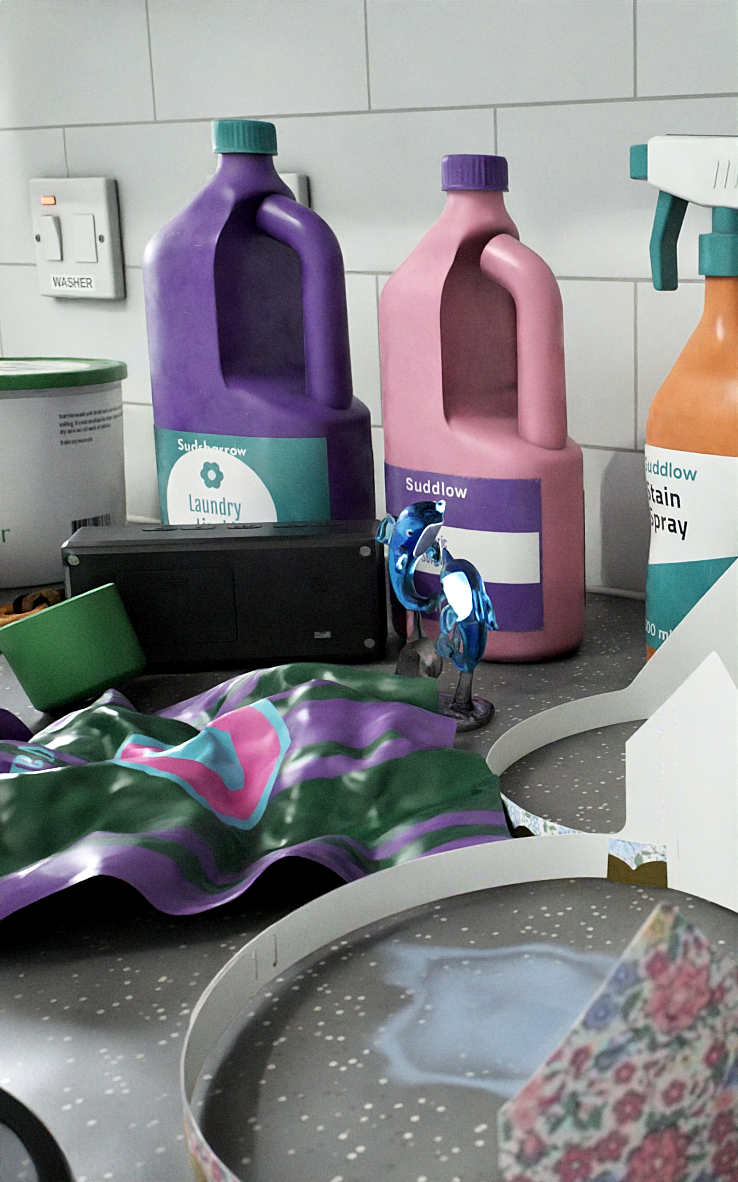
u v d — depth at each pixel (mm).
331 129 876
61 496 833
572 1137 254
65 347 1041
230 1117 328
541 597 682
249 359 743
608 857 449
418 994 384
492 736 588
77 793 439
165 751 492
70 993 382
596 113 780
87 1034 362
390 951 407
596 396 816
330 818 482
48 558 834
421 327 670
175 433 746
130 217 980
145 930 417
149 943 410
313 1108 332
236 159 725
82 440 839
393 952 406
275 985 387
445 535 686
